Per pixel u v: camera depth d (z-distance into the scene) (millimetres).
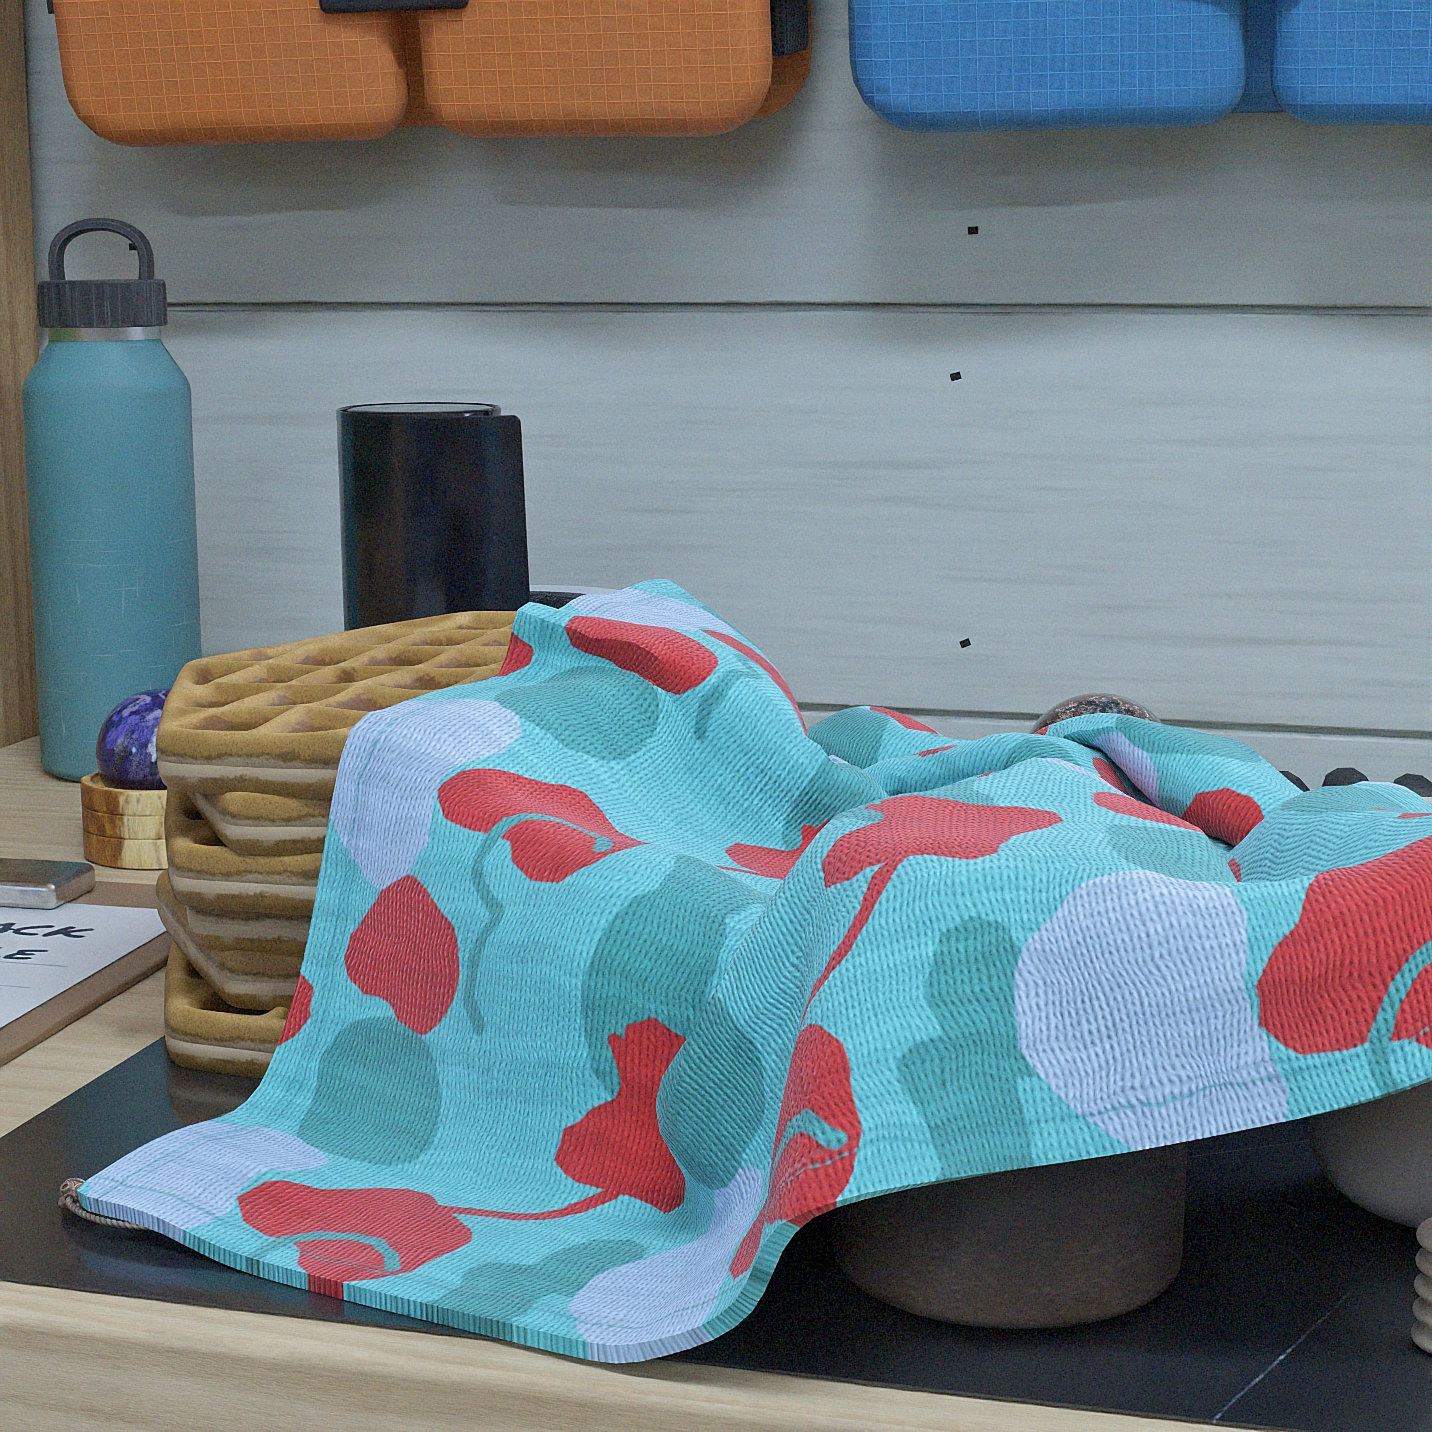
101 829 948
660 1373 520
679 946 594
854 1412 503
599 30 1036
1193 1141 650
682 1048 556
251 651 801
